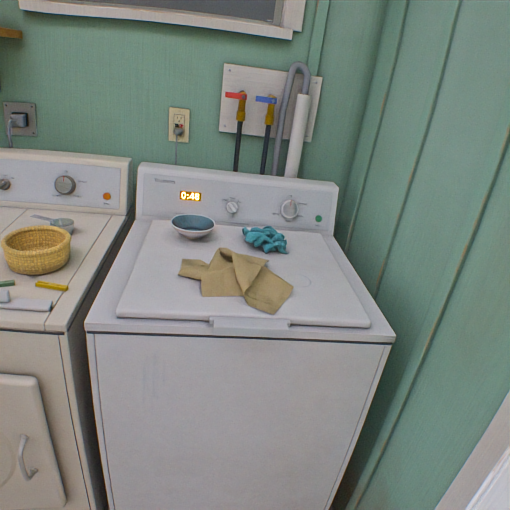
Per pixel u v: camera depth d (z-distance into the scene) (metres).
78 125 1.344
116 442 0.971
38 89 1.273
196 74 1.310
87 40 1.223
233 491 1.115
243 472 1.077
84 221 1.222
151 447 0.991
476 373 0.749
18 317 0.779
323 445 1.057
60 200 1.266
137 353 0.847
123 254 1.069
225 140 1.419
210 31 1.254
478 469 0.689
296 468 1.092
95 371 0.859
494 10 0.744
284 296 0.933
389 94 1.223
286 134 1.414
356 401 0.989
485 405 0.712
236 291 0.918
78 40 1.220
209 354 0.870
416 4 1.064
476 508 0.696
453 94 0.885
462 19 0.848
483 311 0.746
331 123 1.431
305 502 1.182
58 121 1.329
